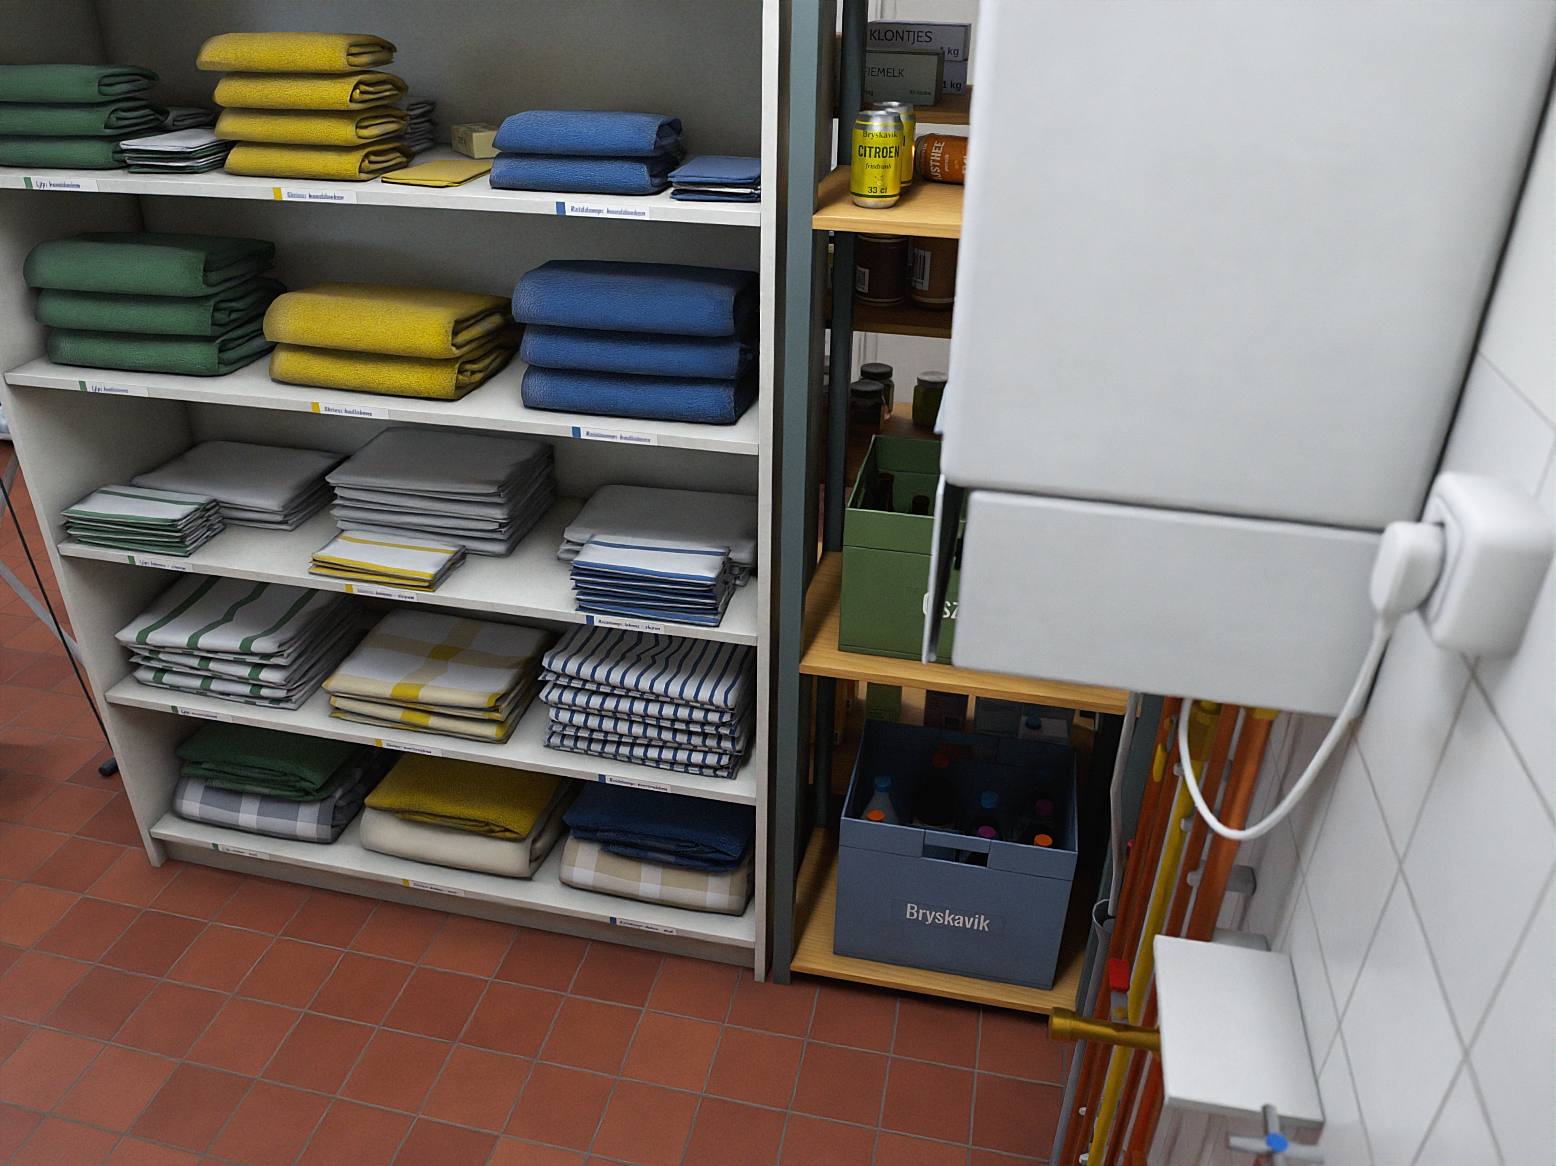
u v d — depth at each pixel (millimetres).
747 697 2014
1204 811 859
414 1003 2104
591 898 2208
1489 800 619
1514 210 671
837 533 2110
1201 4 643
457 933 2255
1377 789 793
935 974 2108
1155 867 1313
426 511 1997
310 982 2139
